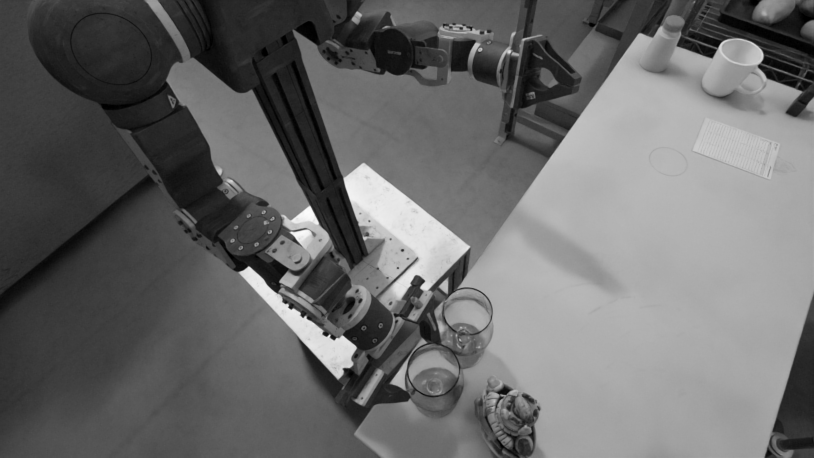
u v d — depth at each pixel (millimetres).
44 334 1494
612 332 692
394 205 1144
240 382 1395
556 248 769
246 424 1333
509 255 765
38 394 1396
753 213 791
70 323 1511
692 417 628
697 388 648
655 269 743
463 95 1991
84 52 366
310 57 2152
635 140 883
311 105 621
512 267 753
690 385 650
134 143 450
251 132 1921
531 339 691
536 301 722
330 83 2057
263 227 455
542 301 721
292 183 1776
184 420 1344
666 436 617
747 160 848
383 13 664
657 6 1861
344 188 812
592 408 639
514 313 713
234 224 470
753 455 603
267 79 540
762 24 1061
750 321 694
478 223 1656
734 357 668
